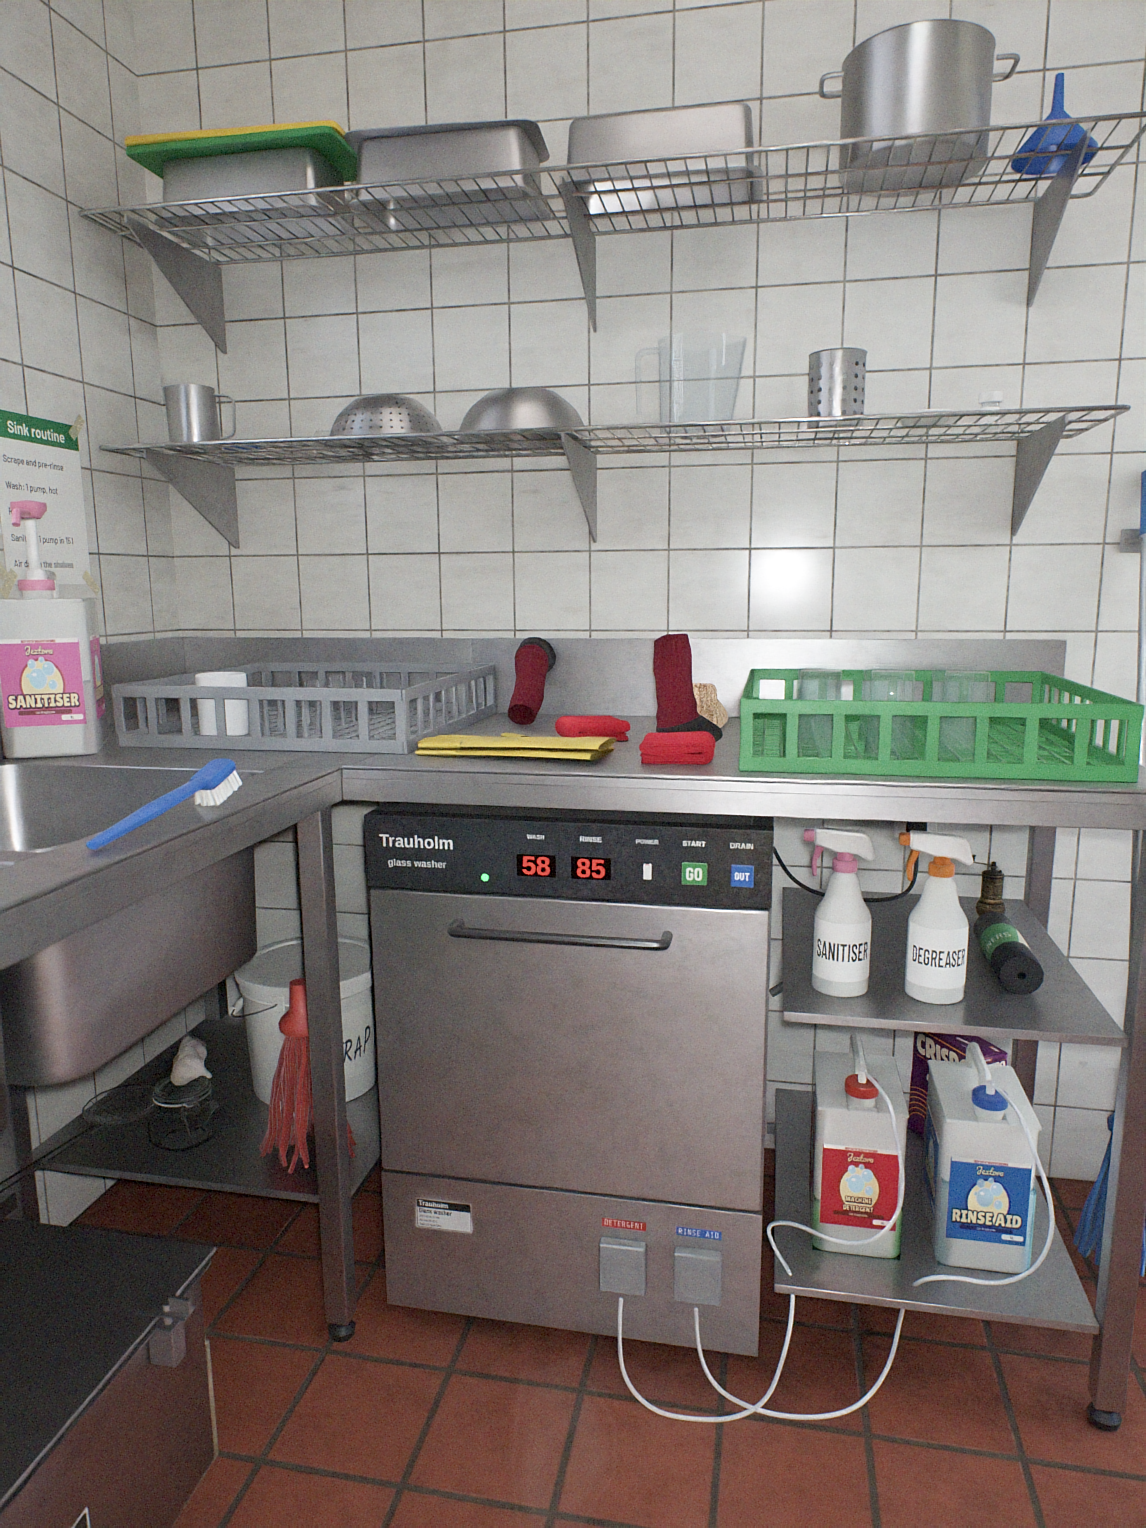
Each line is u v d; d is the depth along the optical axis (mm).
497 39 1809
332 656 2070
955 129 1414
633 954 1407
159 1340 1154
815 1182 1522
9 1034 1040
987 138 1508
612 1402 1442
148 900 1157
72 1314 1161
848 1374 1490
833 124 1725
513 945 1441
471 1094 1498
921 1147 1808
